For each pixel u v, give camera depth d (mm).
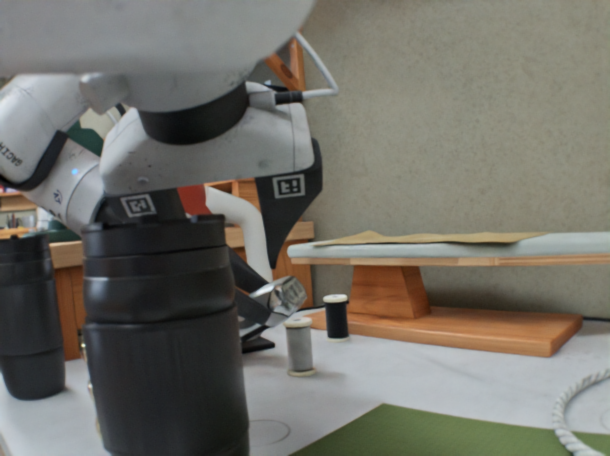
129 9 84
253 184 904
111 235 214
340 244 677
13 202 3548
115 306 212
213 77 205
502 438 305
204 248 232
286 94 256
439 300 781
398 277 648
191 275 221
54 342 450
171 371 214
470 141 719
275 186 292
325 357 559
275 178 287
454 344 541
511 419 334
